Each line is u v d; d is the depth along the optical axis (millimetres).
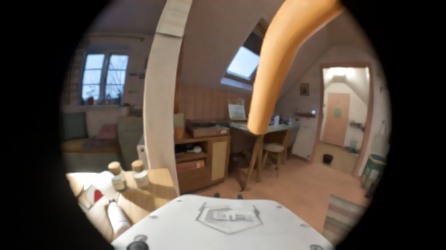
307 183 1148
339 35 844
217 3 564
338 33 820
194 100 1322
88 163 603
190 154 1022
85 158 581
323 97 1531
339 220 424
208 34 799
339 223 395
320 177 1220
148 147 303
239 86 1611
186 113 1287
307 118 1827
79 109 691
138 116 1128
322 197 813
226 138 1170
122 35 891
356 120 2139
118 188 158
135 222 109
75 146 510
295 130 1801
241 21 758
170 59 301
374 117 722
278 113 2447
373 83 674
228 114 1677
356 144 2103
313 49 1251
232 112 1440
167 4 225
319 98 1609
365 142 851
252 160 1127
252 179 1372
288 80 1860
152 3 585
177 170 927
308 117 1830
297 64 1510
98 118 930
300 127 1906
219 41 896
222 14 662
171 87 323
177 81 562
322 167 1508
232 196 1037
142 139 605
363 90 1493
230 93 1639
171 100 331
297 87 1993
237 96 1732
